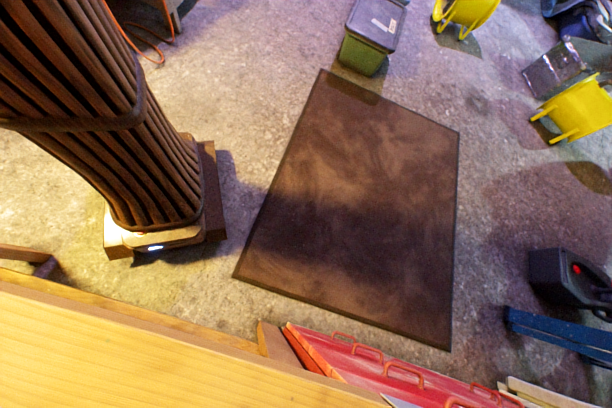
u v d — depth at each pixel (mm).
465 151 1799
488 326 1338
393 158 1587
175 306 1006
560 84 2128
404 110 1779
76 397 196
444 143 1764
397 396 403
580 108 1847
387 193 1475
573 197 1916
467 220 1569
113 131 544
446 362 1209
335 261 1241
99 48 393
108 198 750
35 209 1008
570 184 1965
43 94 409
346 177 1439
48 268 952
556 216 1792
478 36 2435
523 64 2458
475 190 1683
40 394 192
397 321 1213
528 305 1454
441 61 2131
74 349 205
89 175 641
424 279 1334
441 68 2094
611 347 978
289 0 1891
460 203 1605
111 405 199
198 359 222
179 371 216
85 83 408
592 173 2089
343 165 1465
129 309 726
